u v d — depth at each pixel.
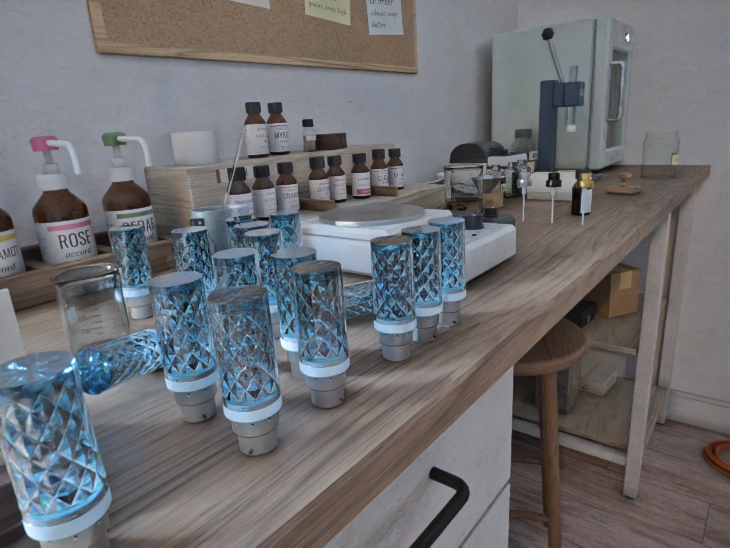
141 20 0.756
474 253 0.547
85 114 0.725
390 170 0.988
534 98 1.504
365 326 0.461
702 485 1.481
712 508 1.393
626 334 1.421
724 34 1.442
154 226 0.706
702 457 1.599
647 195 1.058
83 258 0.630
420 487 0.387
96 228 0.759
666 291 1.716
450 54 1.469
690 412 1.756
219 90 0.891
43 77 0.678
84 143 0.730
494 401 0.480
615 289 1.517
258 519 0.239
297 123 1.045
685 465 1.569
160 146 0.820
